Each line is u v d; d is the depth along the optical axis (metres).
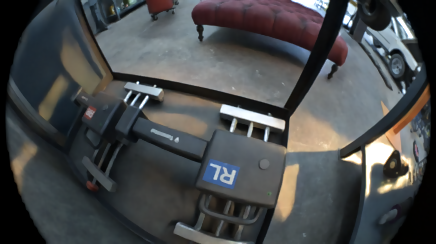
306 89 0.348
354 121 0.640
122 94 0.593
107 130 0.319
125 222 0.276
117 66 0.959
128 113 0.331
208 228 0.319
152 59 0.953
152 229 0.303
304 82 0.351
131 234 0.341
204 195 0.255
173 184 0.391
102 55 0.523
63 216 0.119
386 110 0.674
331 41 0.205
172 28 1.266
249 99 0.496
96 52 0.483
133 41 1.197
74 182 0.379
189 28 1.230
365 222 0.173
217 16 0.788
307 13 0.782
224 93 0.514
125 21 1.842
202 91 0.545
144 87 0.530
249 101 0.505
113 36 1.448
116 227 0.321
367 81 0.903
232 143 0.285
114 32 1.561
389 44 1.018
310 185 0.481
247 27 0.794
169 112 0.530
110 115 0.328
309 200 0.445
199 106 0.542
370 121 0.632
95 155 0.382
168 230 0.308
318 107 0.700
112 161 0.375
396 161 0.182
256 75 0.825
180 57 0.940
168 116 0.520
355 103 0.723
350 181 0.448
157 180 0.395
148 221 0.317
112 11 1.929
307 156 0.555
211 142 0.289
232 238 0.280
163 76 0.837
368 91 0.813
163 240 0.286
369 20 0.648
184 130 0.489
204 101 0.554
